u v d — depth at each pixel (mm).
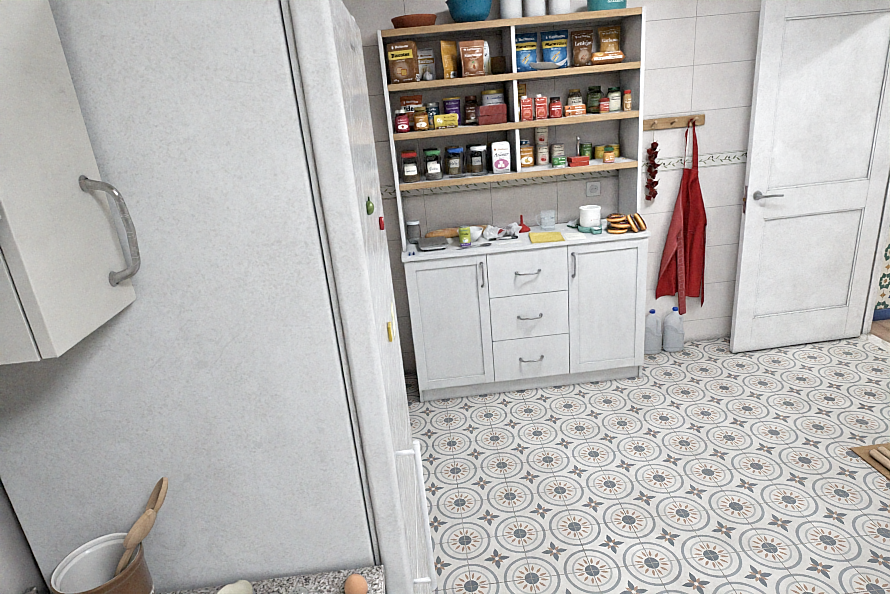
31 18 640
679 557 2074
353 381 897
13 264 585
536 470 2619
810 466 2479
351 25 1037
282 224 803
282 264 822
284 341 863
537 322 3158
